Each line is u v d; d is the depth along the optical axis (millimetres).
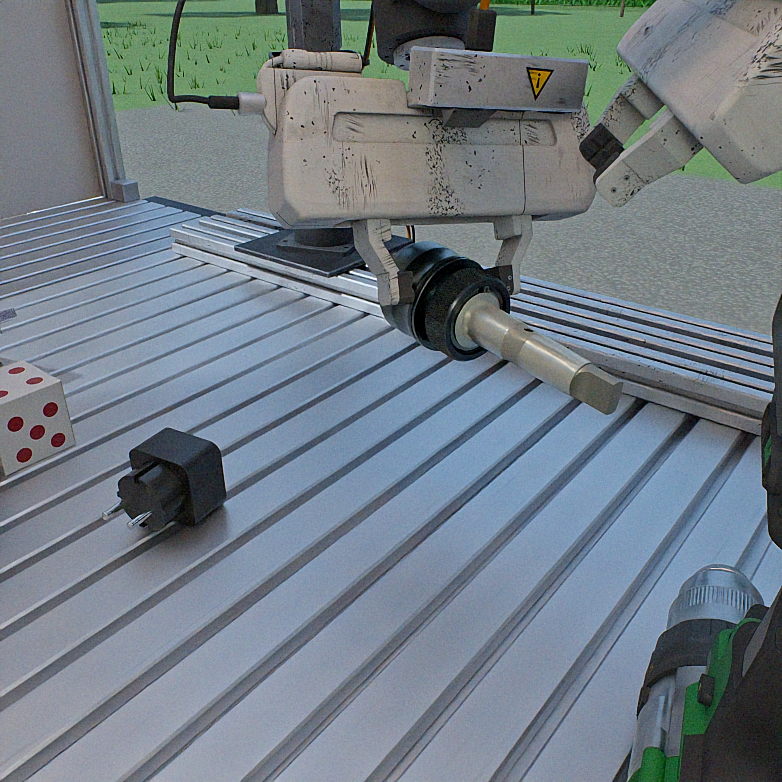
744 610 328
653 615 391
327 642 375
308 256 780
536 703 343
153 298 785
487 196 432
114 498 478
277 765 327
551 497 499
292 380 629
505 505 472
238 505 472
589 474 501
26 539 443
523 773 326
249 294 785
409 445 532
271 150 402
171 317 732
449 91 354
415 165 413
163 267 858
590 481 494
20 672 358
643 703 302
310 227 416
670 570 420
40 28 996
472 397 593
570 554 438
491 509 468
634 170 355
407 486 510
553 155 451
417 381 632
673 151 340
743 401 539
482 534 447
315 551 444
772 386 545
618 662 364
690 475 500
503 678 356
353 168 397
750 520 459
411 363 645
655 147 341
